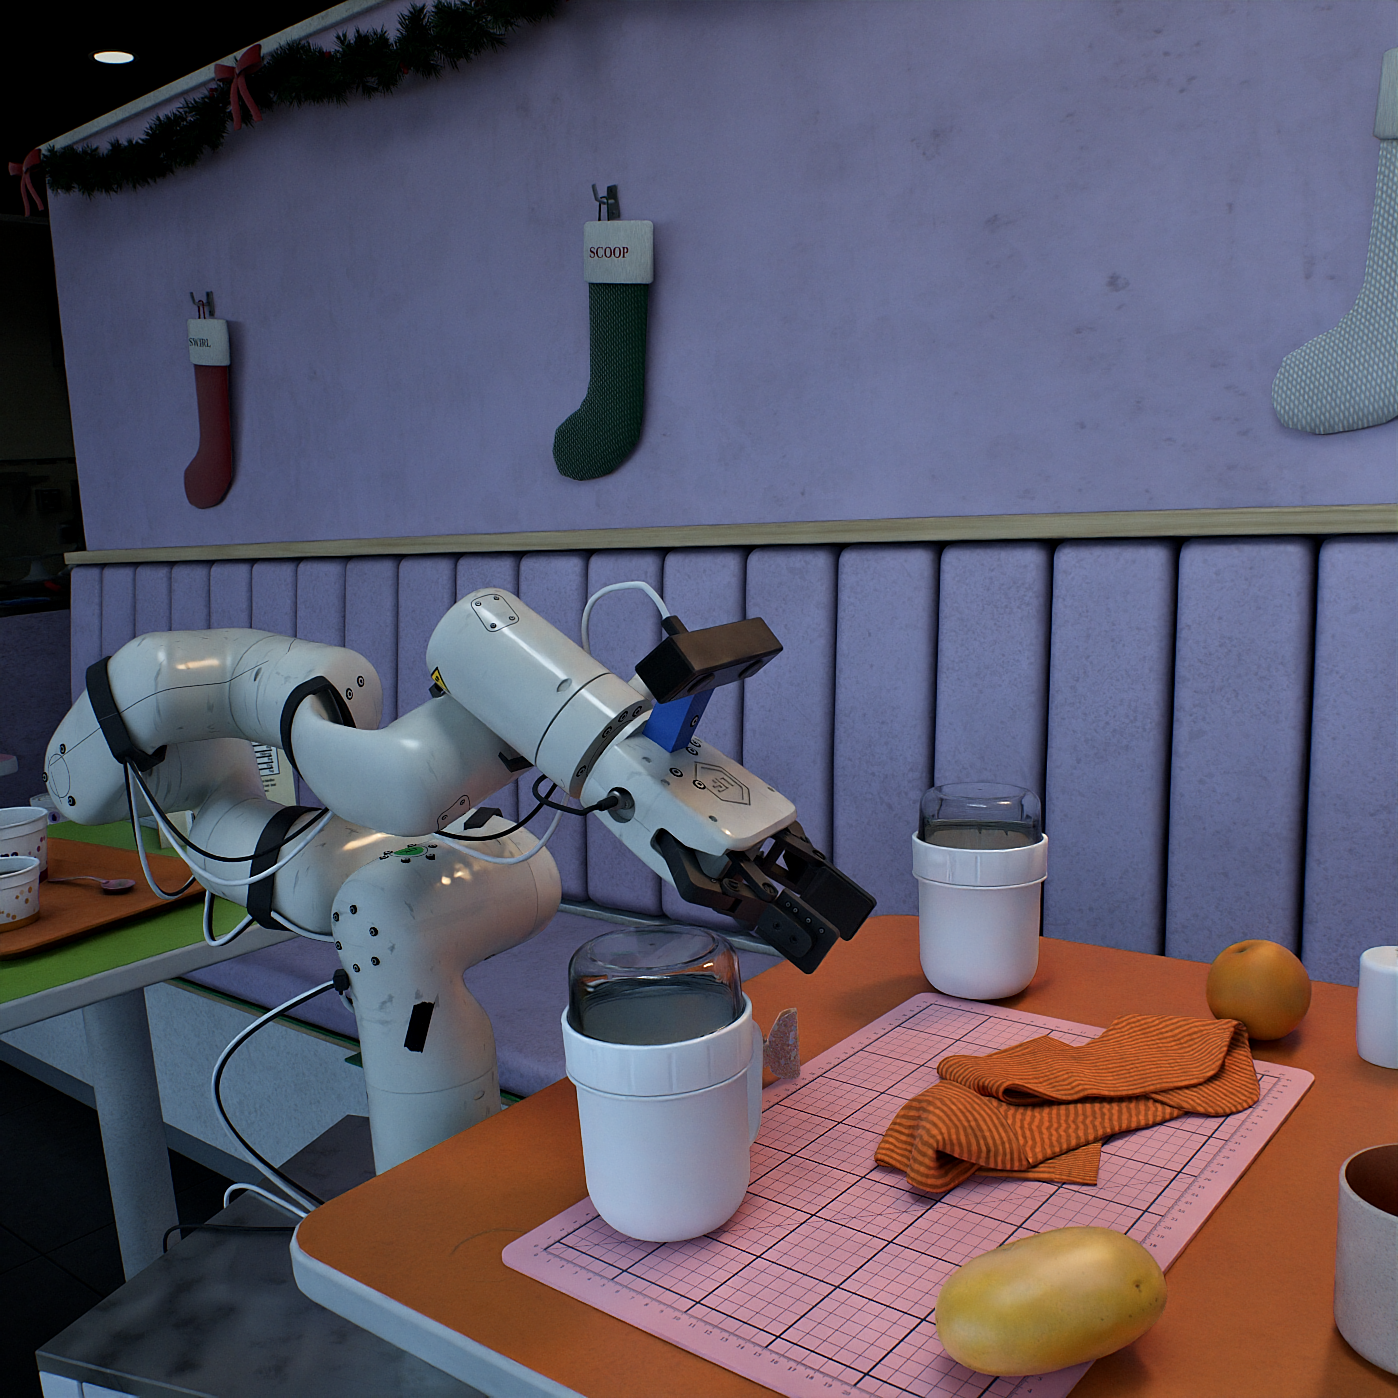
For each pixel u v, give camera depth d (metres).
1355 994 1.005
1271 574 1.565
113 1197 1.602
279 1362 0.884
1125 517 1.665
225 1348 0.902
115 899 1.454
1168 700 1.663
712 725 2.095
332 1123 2.048
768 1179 0.790
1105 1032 0.936
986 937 1.017
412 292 2.525
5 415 6.919
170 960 1.280
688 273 2.118
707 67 2.033
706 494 2.166
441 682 0.844
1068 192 1.719
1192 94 1.602
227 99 2.678
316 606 2.726
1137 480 1.726
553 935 2.177
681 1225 0.714
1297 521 1.538
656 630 2.172
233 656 1.006
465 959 0.943
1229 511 1.585
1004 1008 1.019
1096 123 1.681
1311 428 1.570
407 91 2.449
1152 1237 0.701
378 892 0.909
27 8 4.464
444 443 2.534
